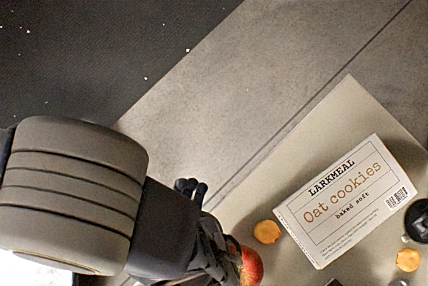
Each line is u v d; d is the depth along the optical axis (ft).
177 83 6.352
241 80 6.351
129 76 6.357
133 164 1.724
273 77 6.352
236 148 6.269
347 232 3.540
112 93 6.335
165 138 6.286
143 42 6.395
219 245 2.654
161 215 1.906
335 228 3.544
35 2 6.462
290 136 3.807
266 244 3.732
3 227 1.635
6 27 6.432
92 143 1.661
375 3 6.440
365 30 6.405
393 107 6.307
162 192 1.908
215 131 6.291
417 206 3.730
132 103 6.328
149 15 6.432
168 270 1.951
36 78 6.360
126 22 6.422
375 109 3.824
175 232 1.961
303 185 3.772
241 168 6.245
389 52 6.376
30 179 1.641
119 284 6.118
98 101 6.329
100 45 6.399
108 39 6.402
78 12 6.443
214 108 6.319
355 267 3.711
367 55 6.373
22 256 1.704
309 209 3.558
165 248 1.925
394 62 6.363
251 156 6.259
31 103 6.329
